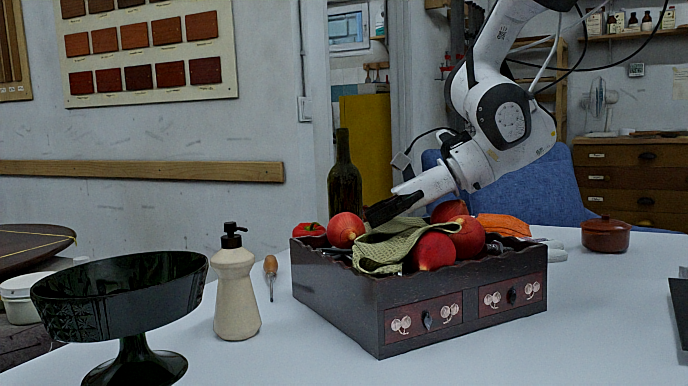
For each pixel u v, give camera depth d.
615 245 1.138
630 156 3.372
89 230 2.283
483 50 0.913
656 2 3.606
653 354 0.690
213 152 1.896
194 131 1.922
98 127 2.159
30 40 2.278
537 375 0.649
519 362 0.684
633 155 3.364
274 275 1.045
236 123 1.828
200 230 1.981
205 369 0.701
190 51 1.862
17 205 2.504
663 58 3.635
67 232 1.497
